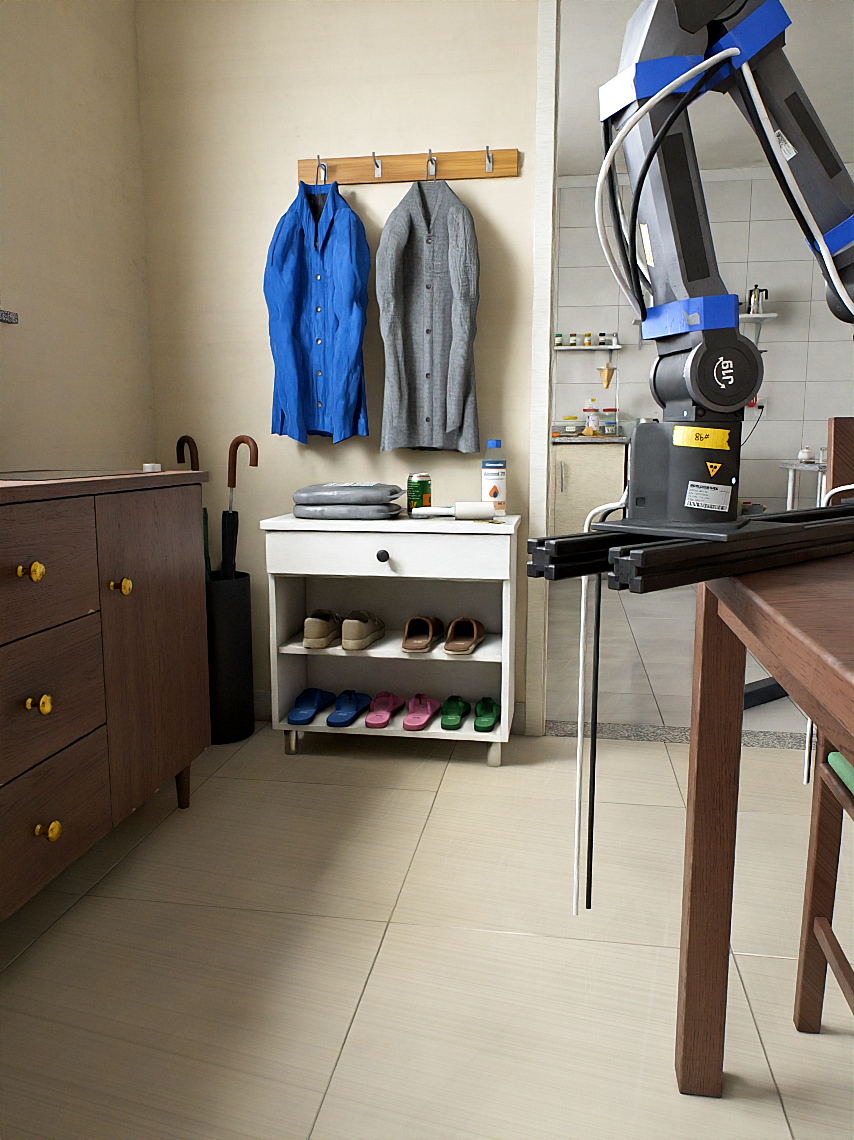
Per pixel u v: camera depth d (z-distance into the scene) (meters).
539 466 2.447
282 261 2.347
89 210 2.245
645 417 5.797
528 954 1.470
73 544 1.468
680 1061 1.150
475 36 2.322
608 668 3.338
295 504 2.589
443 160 2.366
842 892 1.674
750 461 5.731
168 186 2.512
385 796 2.126
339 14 2.368
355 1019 1.303
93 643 1.538
